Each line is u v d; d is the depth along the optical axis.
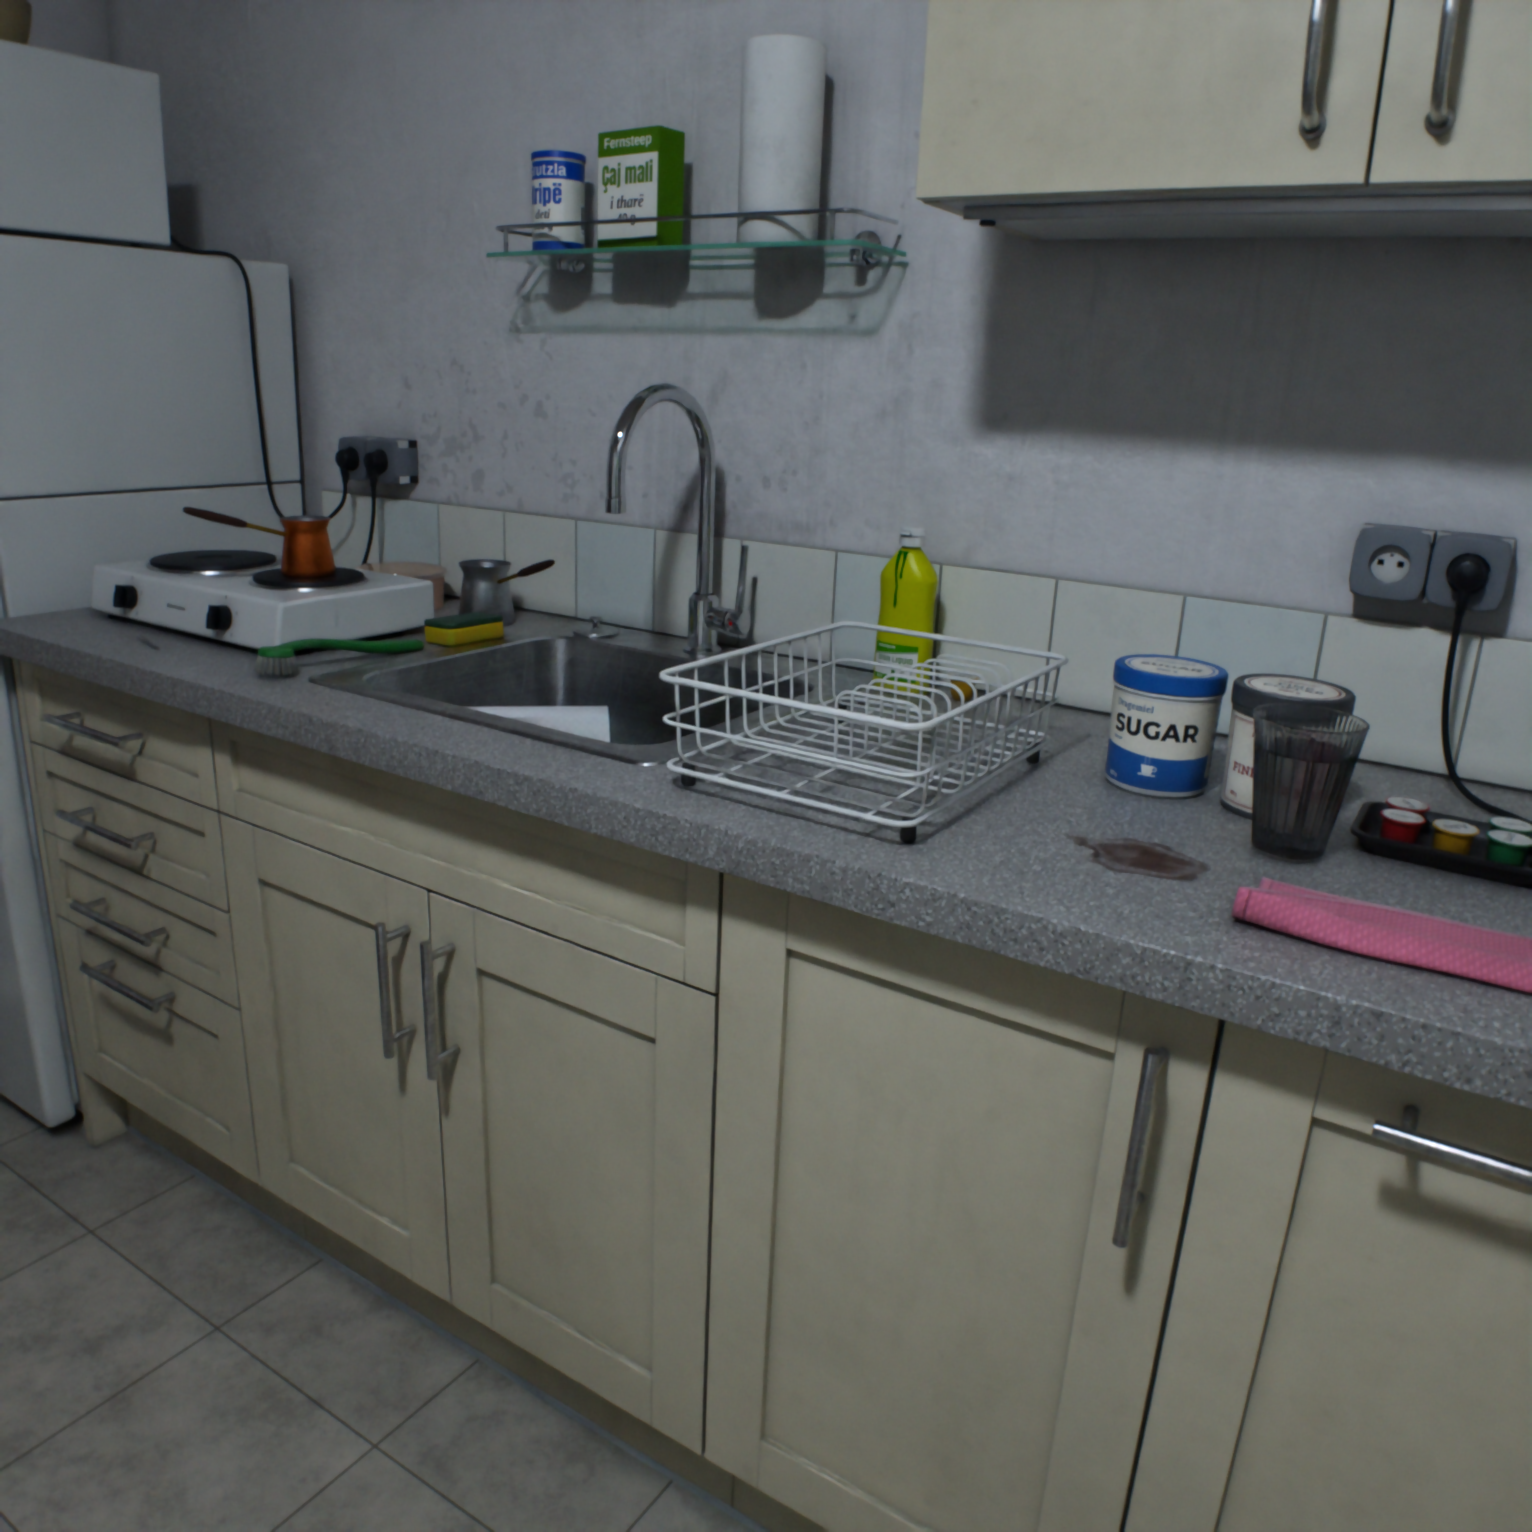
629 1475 1.430
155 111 1.812
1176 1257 0.927
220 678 1.429
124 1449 1.419
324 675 1.449
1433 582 1.175
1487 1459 0.823
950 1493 1.110
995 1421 1.060
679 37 1.547
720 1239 1.188
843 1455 1.177
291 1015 1.545
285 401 2.065
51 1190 1.871
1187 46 0.963
